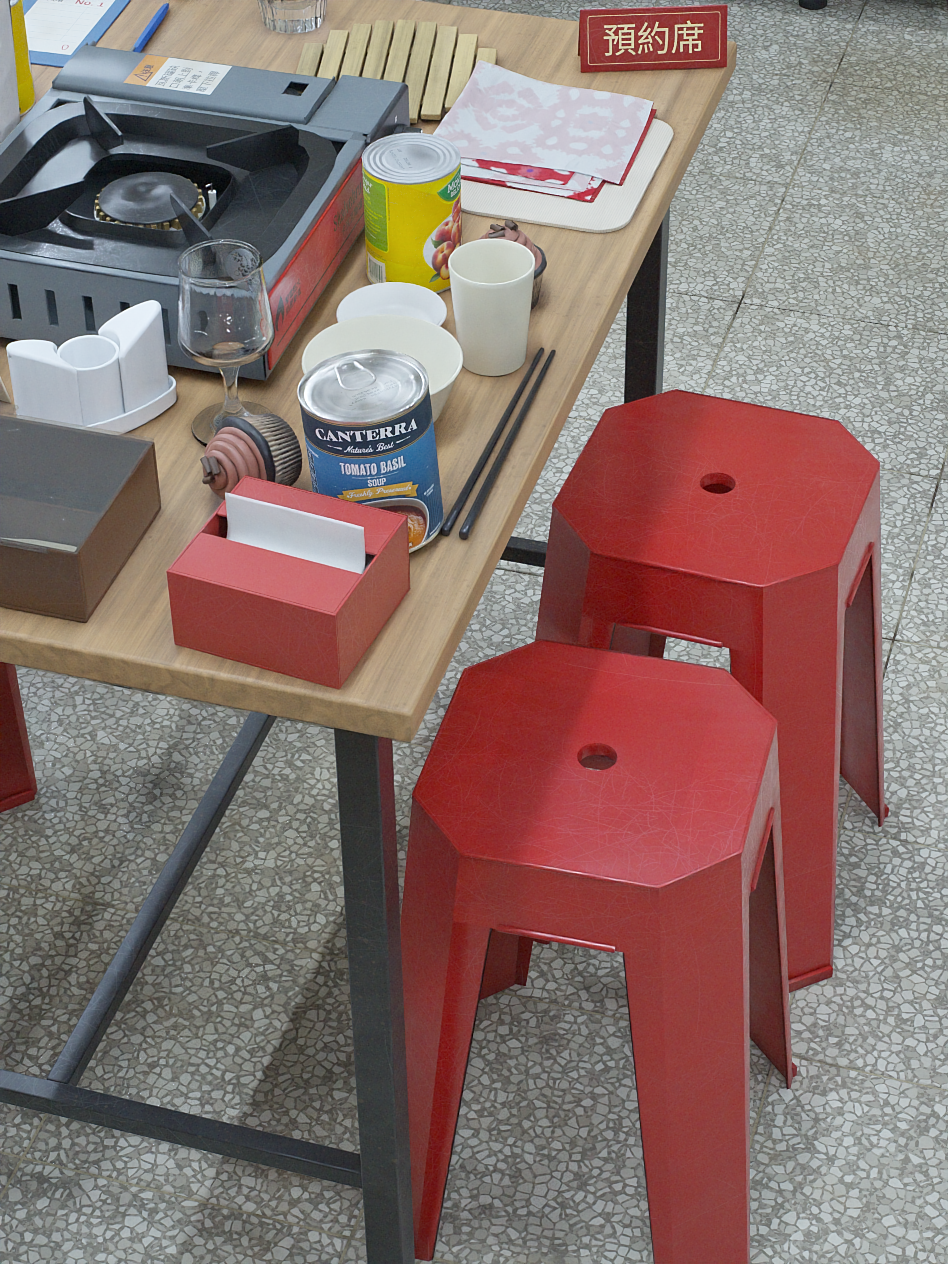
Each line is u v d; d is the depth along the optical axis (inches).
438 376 75.52
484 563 70.58
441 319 78.16
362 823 72.01
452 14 95.04
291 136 80.70
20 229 77.97
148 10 95.56
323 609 65.15
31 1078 85.50
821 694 90.73
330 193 78.95
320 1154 82.97
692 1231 85.01
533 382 76.97
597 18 90.80
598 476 91.91
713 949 78.98
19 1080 85.44
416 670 67.08
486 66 89.48
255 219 78.68
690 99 89.98
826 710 91.21
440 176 78.32
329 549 67.39
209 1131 83.73
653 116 88.61
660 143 87.42
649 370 99.05
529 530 119.25
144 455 70.51
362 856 72.84
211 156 79.73
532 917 78.39
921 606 114.75
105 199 79.31
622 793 79.52
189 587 66.44
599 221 83.64
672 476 91.86
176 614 67.24
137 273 75.54
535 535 118.96
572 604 90.85
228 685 67.13
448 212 79.22
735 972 80.00
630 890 76.79
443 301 78.79
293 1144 83.29
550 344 78.50
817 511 90.22
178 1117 84.19
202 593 66.38
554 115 88.27
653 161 86.51
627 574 88.73
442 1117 84.26
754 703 82.61
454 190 79.03
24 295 77.00
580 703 82.70
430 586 69.70
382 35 93.01
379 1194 82.34
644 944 77.83
